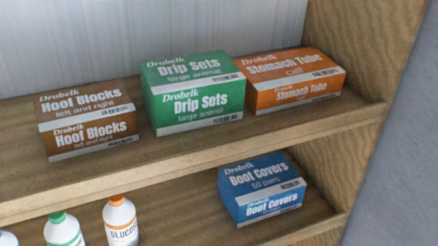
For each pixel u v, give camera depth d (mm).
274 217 1201
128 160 798
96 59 981
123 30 965
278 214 1210
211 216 1194
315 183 1306
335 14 1034
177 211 1203
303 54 1024
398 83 908
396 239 1034
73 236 972
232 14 1062
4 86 928
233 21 1076
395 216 1019
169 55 1057
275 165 1232
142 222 1167
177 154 766
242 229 1162
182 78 838
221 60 903
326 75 948
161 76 841
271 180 1182
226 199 1196
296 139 876
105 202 1219
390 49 889
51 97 817
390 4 861
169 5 975
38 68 936
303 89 941
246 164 1230
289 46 1207
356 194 1135
